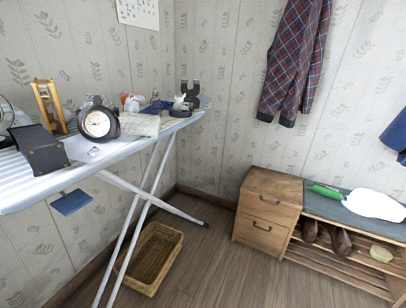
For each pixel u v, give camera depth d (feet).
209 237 4.260
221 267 3.652
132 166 3.778
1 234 2.140
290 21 2.862
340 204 3.192
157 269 3.528
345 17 2.788
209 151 4.720
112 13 2.659
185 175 5.390
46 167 1.187
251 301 3.161
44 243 2.581
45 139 1.246
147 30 3.285
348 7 2.738
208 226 4.490
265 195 3.330
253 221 3.687
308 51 2.758
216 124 4.345
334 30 2.887
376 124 3.116
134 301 3.078
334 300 3.254
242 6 3.252
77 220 2.945
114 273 3.452
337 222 2.969
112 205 3.539
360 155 3.380
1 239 2.152
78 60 2.403
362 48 2.838
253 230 3.789
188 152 5.015
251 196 3.486
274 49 3.104
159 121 2.143
